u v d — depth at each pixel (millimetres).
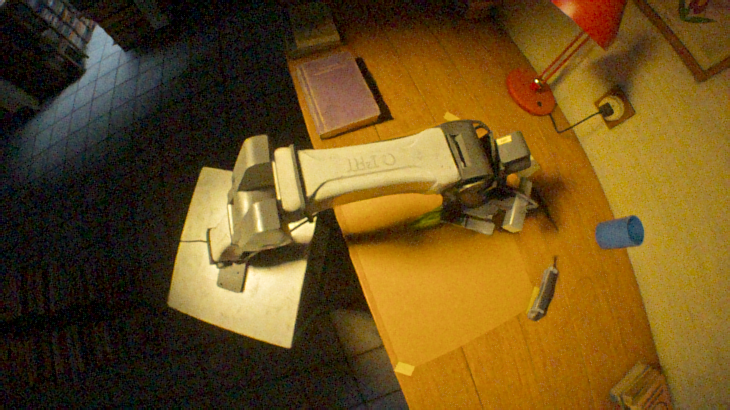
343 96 560
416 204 537
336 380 1130
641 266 488
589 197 563
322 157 227
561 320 476
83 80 1598
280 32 664
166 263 1239
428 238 519
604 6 208
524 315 480
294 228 404
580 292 494
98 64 1649
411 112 598
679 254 381
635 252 503
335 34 625
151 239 1269
